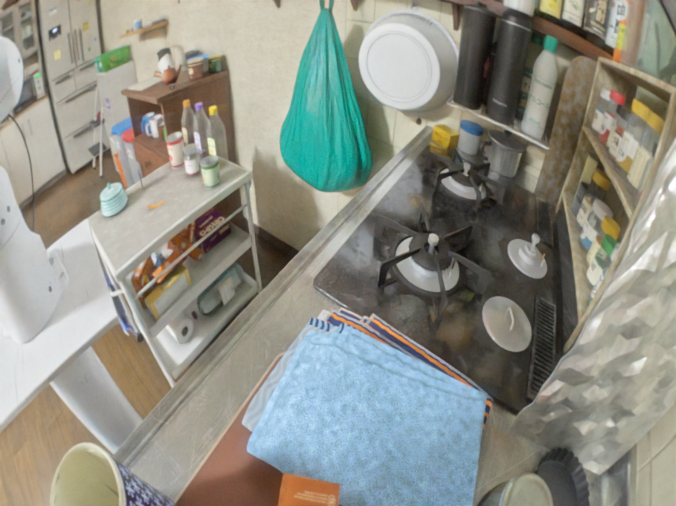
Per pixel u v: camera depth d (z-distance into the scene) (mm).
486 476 271
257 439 278
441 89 805
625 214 416
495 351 378
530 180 776
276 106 1327
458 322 413
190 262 1193
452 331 402
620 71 345
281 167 1489
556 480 249
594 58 482
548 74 537
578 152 566
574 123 563
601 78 450
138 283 935
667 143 175
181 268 1067
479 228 573
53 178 2397
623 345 180
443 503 229
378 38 813
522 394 330
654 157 198
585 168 531
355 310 422
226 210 1744
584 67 486
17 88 211
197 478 256
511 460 279
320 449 268
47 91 2165
